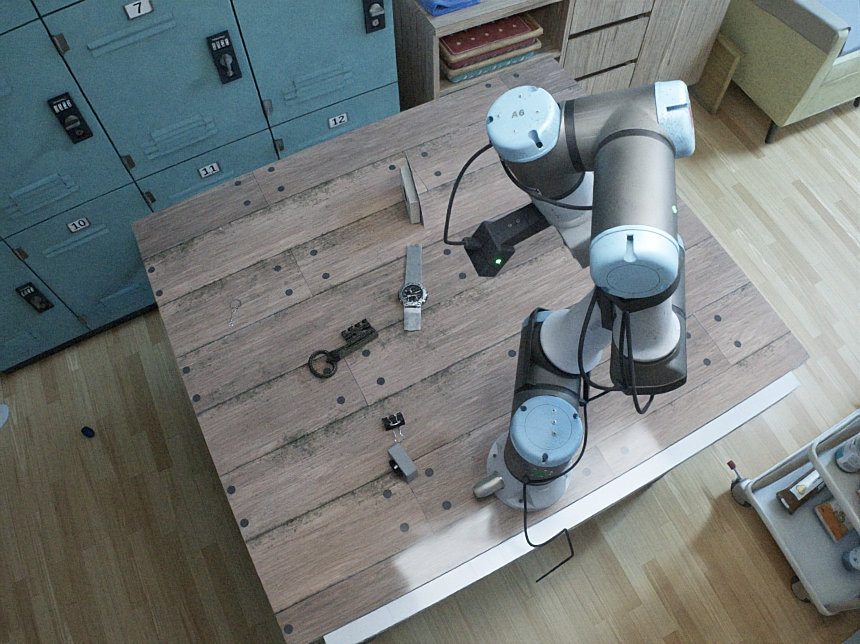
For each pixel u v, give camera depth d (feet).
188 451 6.266
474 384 3.419
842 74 6.998
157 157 5.170
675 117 1.540
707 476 6.041
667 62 7.391
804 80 6.833
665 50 7.177
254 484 3.190
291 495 3.162
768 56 7.168
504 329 3.566
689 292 3.653
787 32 6.725
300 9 4.656
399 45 6.489
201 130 5.154
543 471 2.663
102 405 6.503
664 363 1.941
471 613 5.532
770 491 5.464
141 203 5.490
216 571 5.726
